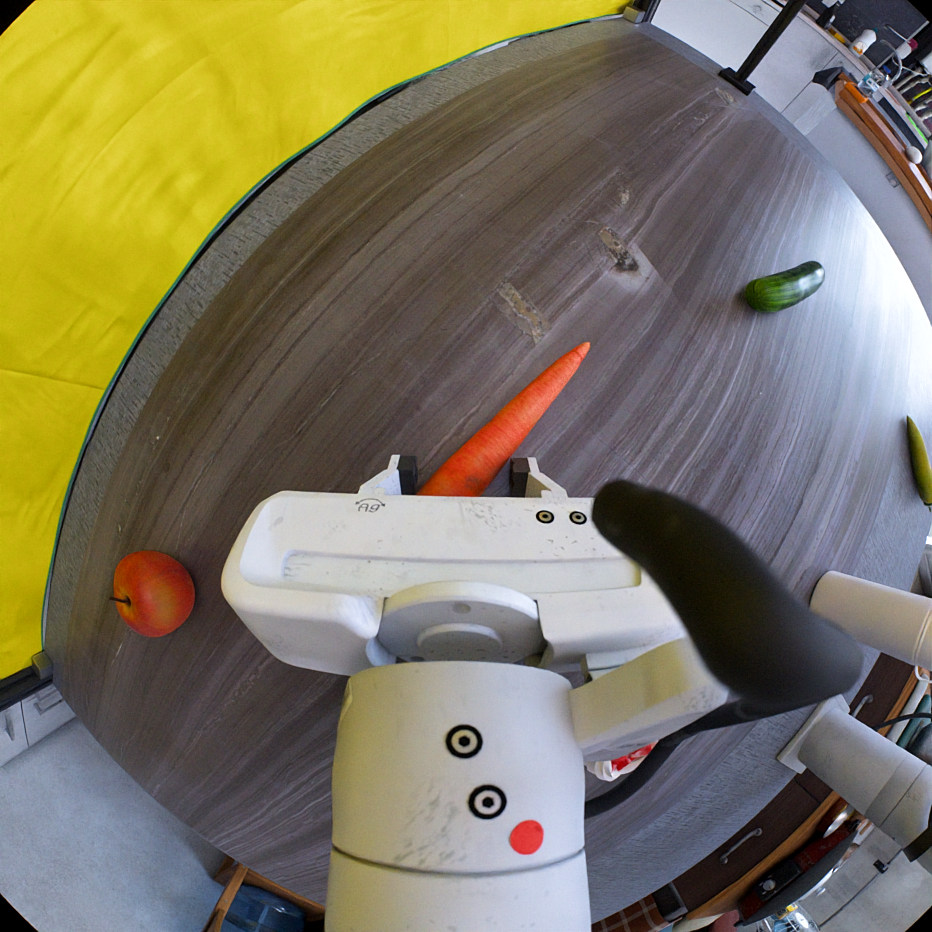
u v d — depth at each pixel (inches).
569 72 8.85
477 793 2.03
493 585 4.18
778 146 9.28
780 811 12.95
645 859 9.09
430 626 4.36
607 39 8.95
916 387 9.70
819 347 9.18
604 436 8.83
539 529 5.63
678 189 8.96
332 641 4.11
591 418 8.82
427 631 4.36
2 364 3.57
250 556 4.62
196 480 8.44
